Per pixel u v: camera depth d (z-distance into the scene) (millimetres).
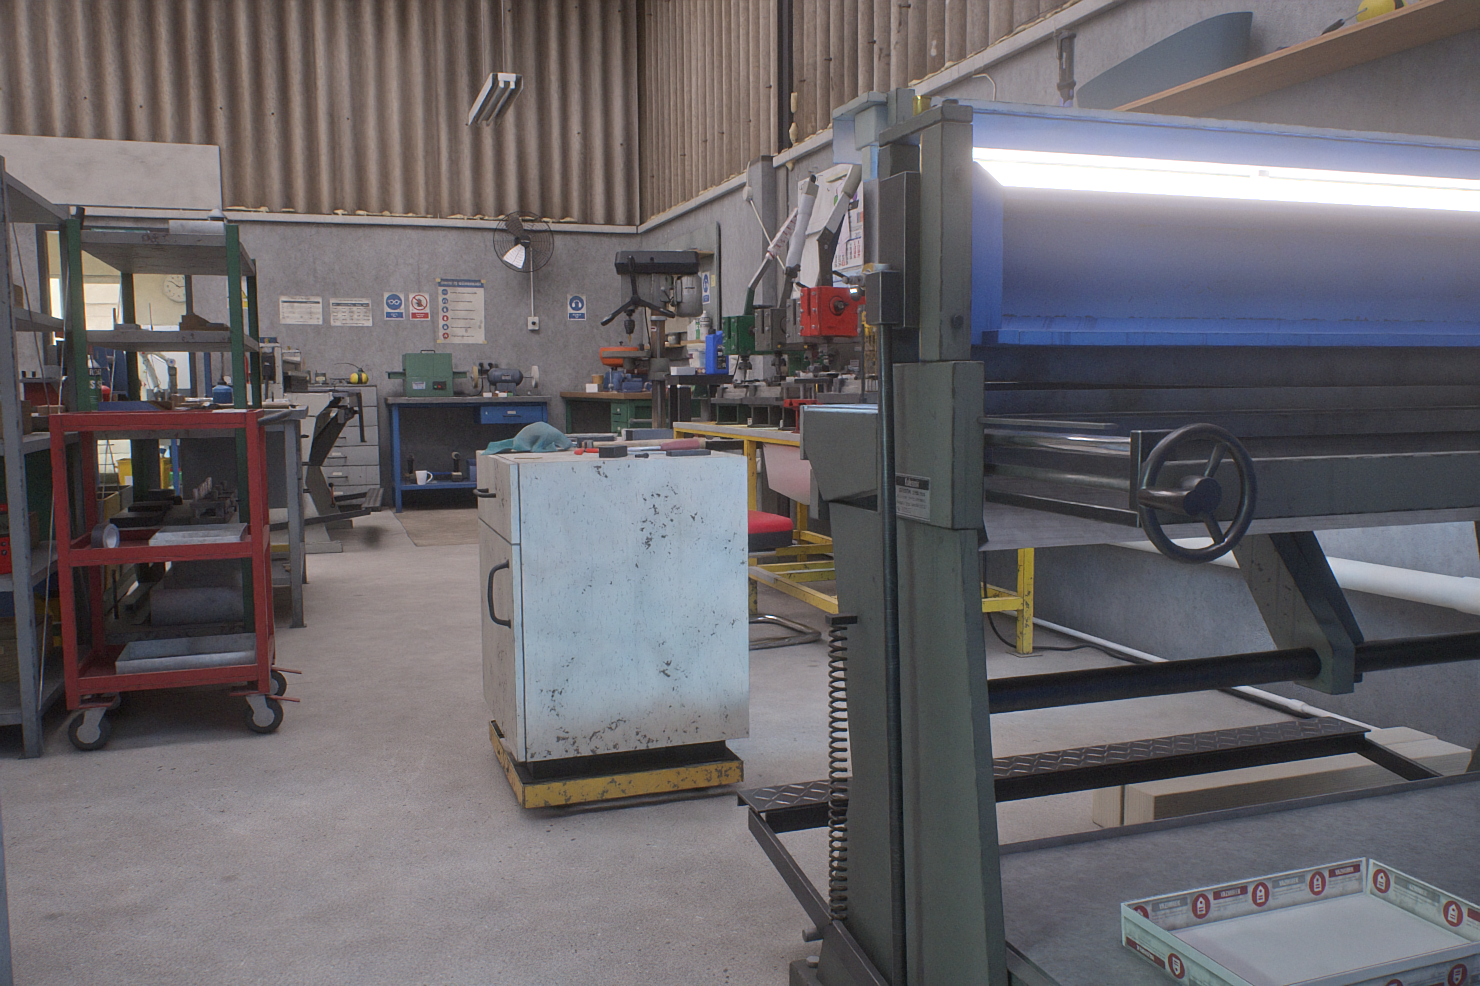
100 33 8530
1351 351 1667
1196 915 1381
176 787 2811
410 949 1993
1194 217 1523
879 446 1395
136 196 8631
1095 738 3138
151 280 11946
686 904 2156
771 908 2137
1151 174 1617
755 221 7015
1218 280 1565
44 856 2402
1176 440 1019
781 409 4951
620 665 2581
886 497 1389
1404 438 1721
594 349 9826
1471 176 1777
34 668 3026
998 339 1368
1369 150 1710
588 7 9646
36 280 8469
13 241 8402
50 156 8433
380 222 9157
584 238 9720
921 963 1442
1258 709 3402
